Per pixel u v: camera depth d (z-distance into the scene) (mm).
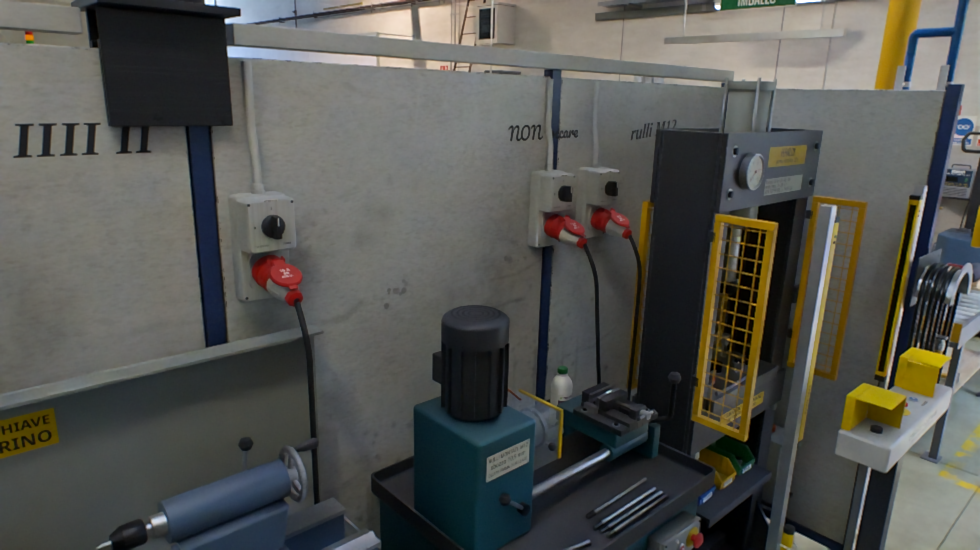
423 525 1538
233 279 1407
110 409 1234
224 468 1417
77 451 1210
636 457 1893
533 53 1852
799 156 2085
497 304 1978
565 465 1841
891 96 2237
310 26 16366
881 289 2355
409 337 1772
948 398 2025
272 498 1166
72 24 1116
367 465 1767
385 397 1760
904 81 2281
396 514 1651
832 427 2564
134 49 1168
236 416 1410
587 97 2055
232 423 1407
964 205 6851
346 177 1540
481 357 1402
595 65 2040
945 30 2172
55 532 1214
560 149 2022
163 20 1189
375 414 1749
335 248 1560
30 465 1163
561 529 1566
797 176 2106
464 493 1429
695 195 1859
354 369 1672
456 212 1791
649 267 2015
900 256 2139
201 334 1385
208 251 1356
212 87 1270
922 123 2182
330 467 1686
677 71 2344
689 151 1852
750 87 1949
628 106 2205
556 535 1544
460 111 1727
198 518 1078
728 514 2662
